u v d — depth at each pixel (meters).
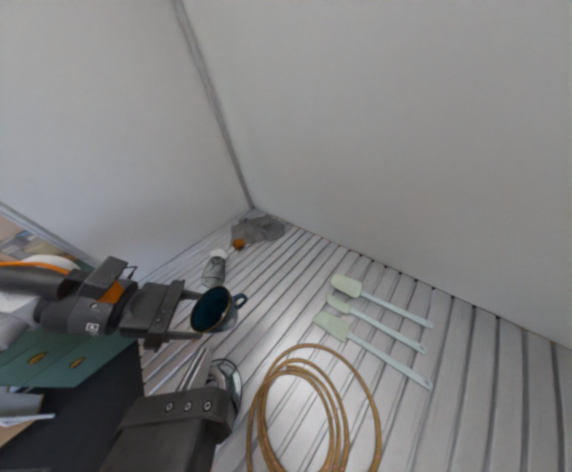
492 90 0.173
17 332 0.166
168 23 0.415
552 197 0.184
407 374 0.282
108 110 0.409
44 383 0.924
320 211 0.532
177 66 0.468
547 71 0.140
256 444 0.269
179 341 0.426
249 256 0.622
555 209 0.187
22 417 0.831
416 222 0.331
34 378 0.877
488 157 0.207
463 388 0.261
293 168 0.500
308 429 0.263
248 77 0.409
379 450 0.226
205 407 0.131
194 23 0.418
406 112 0.241
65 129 0.372
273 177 0.606
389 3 0.186
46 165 0.373
